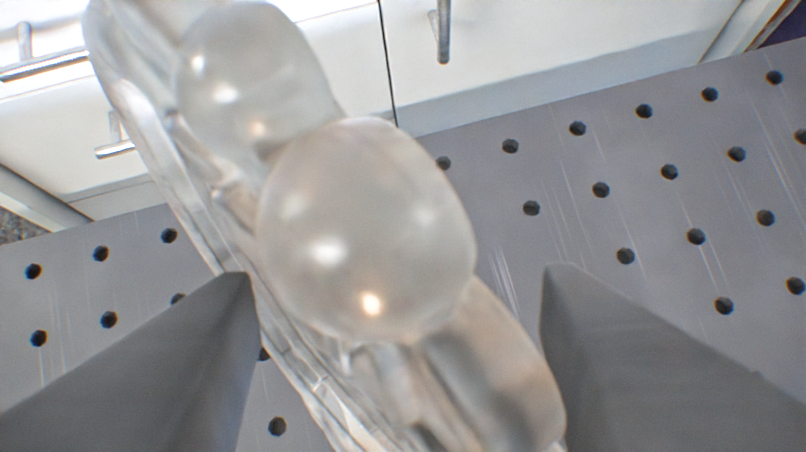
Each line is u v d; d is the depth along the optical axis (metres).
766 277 0.439
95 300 0.462
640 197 0.461
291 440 0.426
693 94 0.483
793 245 0.445
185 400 0.070
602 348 0.075
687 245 0.449
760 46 0.936
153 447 0.063
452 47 0.656
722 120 0.475
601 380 0.070
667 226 0.454
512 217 0.463
